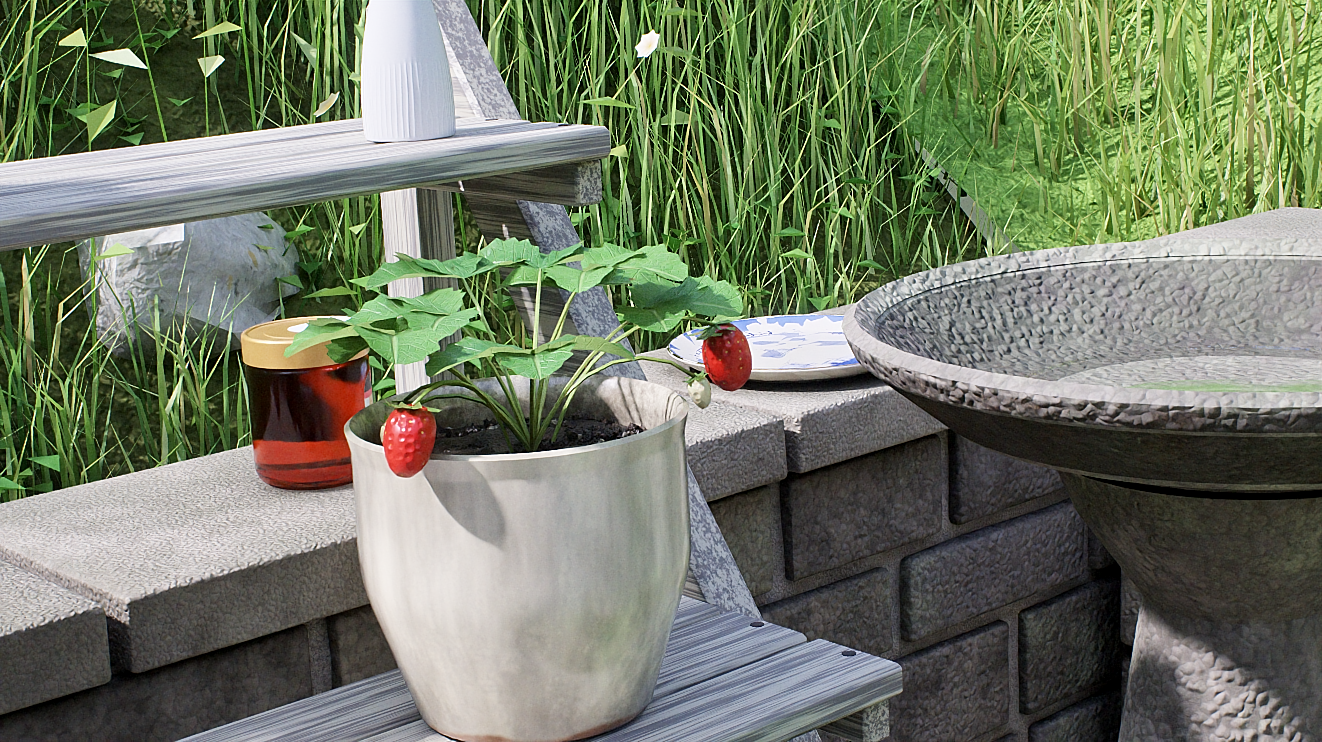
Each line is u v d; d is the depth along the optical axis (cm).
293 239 175.2
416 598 87.8
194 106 184.4
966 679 175.1
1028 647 180.1
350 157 99.2
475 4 198.5
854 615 164.8
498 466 85.0
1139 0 230.0
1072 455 109.4
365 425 93.4
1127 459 107.2
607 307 113.9
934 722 172.9
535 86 197.6
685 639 102.8
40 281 167.5
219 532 131.9
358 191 97.4
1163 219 213.0
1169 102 224.7
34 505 140.2
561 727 89.8
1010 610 179.3
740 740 91.5
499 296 183.3
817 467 156.7
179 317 166.1
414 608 88.0
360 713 95.4
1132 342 137.6
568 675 88.5
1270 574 117.2
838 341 173.3
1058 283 140.9
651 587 89.0
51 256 169.2
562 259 97.1
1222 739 121.8
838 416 157.2
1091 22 241.3
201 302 166.9
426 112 104.4
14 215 86.6
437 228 123.2
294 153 102.3
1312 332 136.5
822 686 95.8
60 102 175.5
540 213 114.5
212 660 126.6
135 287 165.2
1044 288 140.3
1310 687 121.8
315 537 129.8
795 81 210.8
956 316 135.0
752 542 155.9
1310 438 101.6
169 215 91.1
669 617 91.6
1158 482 108.9
